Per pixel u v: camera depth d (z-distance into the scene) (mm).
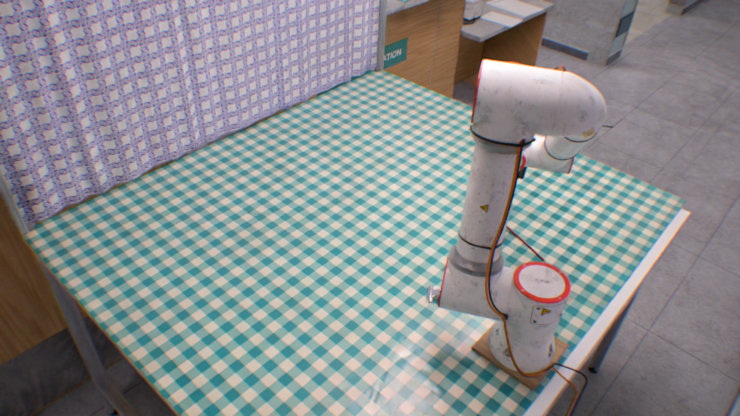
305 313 1357
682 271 2802
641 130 3888
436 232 1607
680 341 2454
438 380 1224
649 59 4862
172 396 1168
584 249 1573
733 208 3227
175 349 1260
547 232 1625
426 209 1687
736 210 3214
